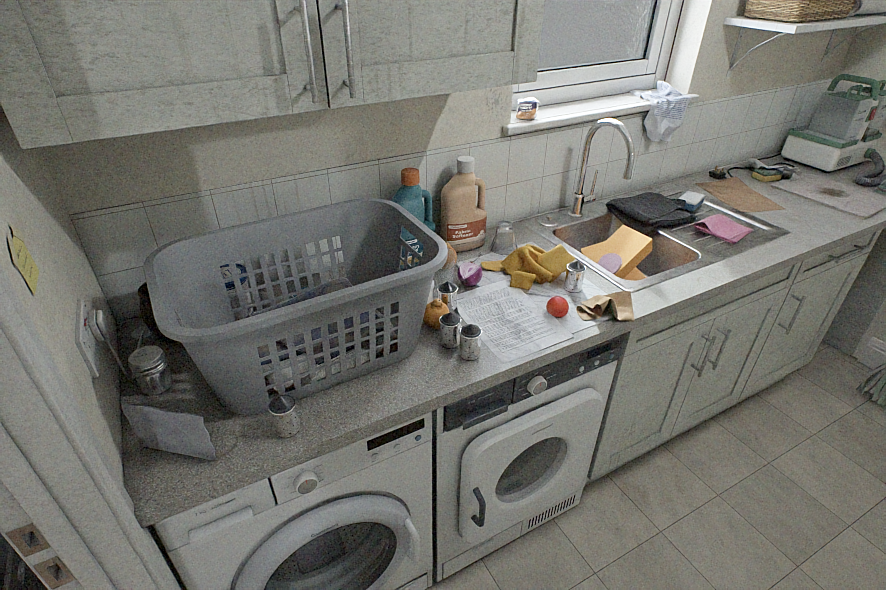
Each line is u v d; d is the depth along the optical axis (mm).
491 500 1460
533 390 1319
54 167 1104
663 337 1552
